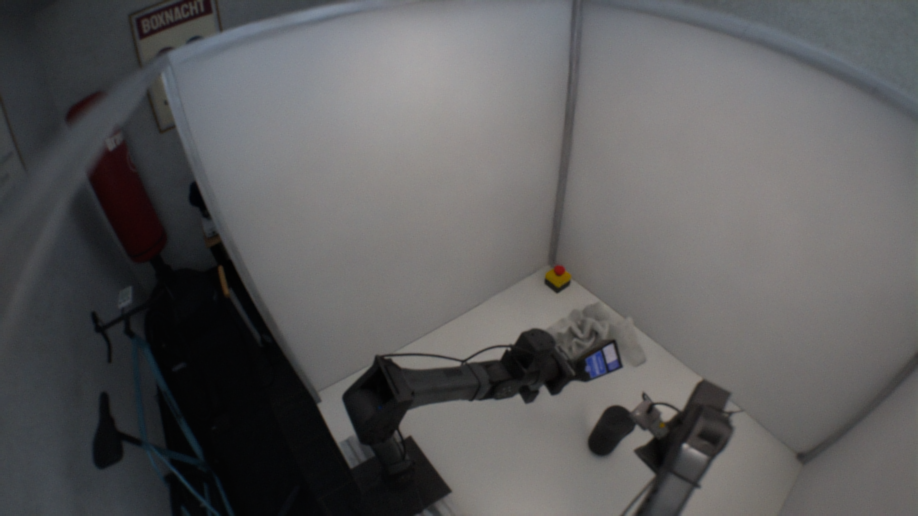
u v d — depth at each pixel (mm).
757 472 740
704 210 844
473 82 836
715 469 781
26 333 689
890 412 415
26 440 461
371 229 877
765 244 725
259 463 1530
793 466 718
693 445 398
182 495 1288
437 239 1028
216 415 1707
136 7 1388
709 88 704
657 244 1012
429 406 1010
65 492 519
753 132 658
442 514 736
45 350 783
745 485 721
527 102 968
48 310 898
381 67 687
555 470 849
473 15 738
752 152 679
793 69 521
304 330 897
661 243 999
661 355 1103
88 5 1137
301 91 616
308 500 1413
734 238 795
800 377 713
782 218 667
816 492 521
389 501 745
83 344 1107
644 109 875
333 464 1578
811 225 608
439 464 874
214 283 2562
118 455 600
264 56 540
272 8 2000
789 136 589
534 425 955
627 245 1111
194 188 2114
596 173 1104
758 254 750
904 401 379
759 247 742
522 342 712
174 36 1659
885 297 473
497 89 887
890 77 546
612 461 852
